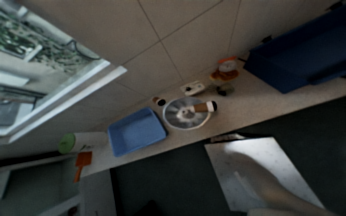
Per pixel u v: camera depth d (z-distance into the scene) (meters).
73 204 1.038
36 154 1.080
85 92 0.473
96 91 0.454
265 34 0.451
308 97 0.387
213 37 0.378
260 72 0.440
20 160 1.103
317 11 0.419
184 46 0.375
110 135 0.617
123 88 0.494
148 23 0.270
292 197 0.264
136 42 0.307
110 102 0.576
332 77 0.291
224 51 0.471
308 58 0.424
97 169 0.676
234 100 0.486
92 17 0.225
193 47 0.393
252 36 0.437
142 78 0.469
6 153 0.798
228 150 0.557
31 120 0.594
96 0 0.204
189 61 0.461
